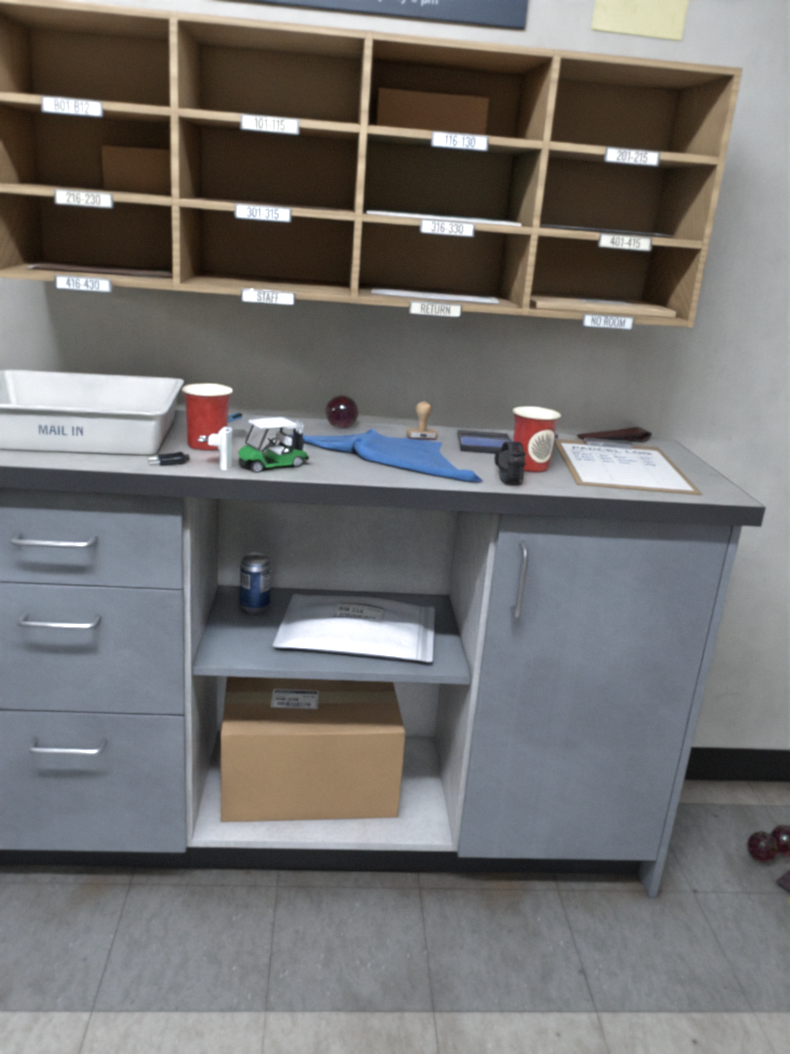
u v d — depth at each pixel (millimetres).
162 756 1704
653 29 1684
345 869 1919
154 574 1566
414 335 1866
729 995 1688
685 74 1515
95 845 1769
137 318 1817
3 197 1529
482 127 1646
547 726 1736
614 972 1718
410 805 1959
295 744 1811
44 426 1507
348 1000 1611
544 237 1802
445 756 2013
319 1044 1524
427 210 1769
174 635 1612
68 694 1642
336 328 1850
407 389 1907
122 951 1673
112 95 1659
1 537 1523
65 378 1745
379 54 1575
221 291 1550
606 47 1692
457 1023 1584
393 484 1515
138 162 1632
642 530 1597
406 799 1977
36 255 1712
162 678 1642
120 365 1849
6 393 1720
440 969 1692
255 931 1743
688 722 1755
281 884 1866
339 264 1795
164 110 1441
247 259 1780
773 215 1825
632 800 1815
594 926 1824
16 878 1824
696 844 2089
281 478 1498
